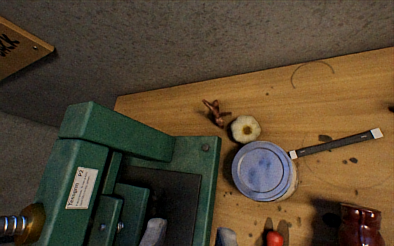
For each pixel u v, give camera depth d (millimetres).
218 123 377
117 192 326
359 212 201
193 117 443
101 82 566
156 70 455
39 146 1329
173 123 471
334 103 302
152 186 407
